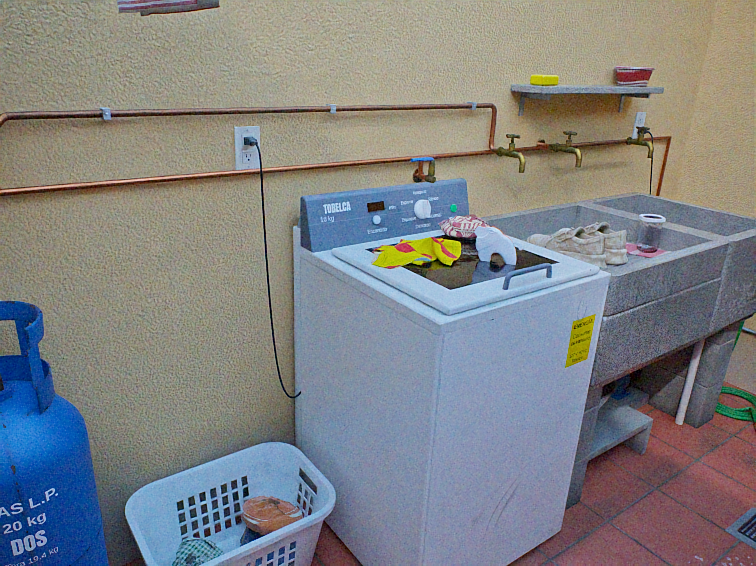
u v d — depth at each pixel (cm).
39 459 118.4
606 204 258.0
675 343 201.5
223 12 144.7
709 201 286.6
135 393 162.5
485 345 138.6
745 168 271.1
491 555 171.3
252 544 151.9
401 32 176.0
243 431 188.0
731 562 187.3
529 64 211.0
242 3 146.7
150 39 137.2
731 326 242.1
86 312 148.0
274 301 179.5
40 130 130.0
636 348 185.9
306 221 166.7
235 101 153.4
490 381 144.3
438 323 127.4
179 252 157.3
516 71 208.4
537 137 225.6
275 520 172.9
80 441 128.1
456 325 130.3
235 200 161.9
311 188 174.7
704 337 221.9
